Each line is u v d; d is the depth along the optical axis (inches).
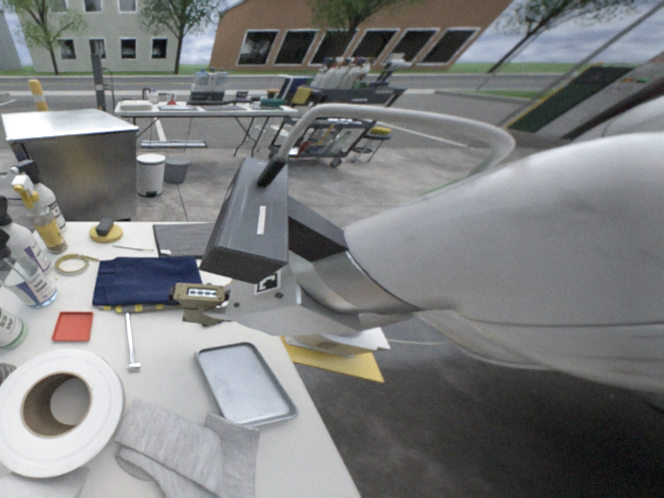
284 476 10.86
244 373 14.31
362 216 76.83
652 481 28.75
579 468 29.69
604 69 118.87
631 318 2.69
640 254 2.54
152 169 77.77
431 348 42.01
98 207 63.22
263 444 11.77
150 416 12.14
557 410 34.55
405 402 35.44
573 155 2.84
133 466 10.94
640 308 2.63
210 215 77.79
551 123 133.27
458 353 41.28
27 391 10.37
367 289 4.65
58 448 8.84
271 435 12.04
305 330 6.66
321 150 104.51
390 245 4.20
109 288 19.03
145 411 12.44
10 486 7.82
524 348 3.59
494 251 3.27
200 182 98.28
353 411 34.58
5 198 83.49
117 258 21.01
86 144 47.16
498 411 34.49
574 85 127.18
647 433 32.40
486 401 35.49
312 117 3.73
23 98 309.09
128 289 18.29
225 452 11.29
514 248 3.14
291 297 5.77
